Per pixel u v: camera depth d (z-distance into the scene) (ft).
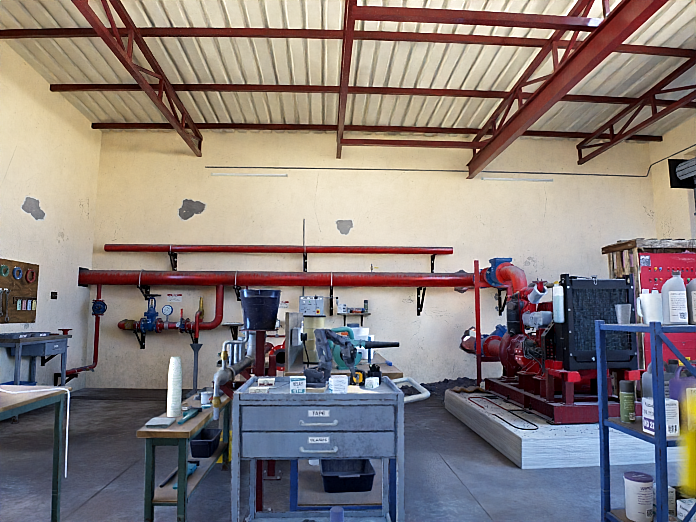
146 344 21.912
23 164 16.852
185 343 21.997
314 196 23.084
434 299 22.746
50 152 18.592
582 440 10.802
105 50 16.264
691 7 13.735
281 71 17.826
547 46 15.357
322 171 23.248
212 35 15.183
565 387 12.033
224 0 13.880
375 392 6.081
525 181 23.647
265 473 10.350
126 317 22.016
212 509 8.423
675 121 21.504
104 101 19.943
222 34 15.135
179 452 7.365
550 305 14.209
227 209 22.825
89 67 17.304
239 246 21.852
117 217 22.548
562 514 8.146
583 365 11.786
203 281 21.349
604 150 21.699
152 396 19.694
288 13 14.509
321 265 22.703
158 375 21.771
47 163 18.402
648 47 15.769
